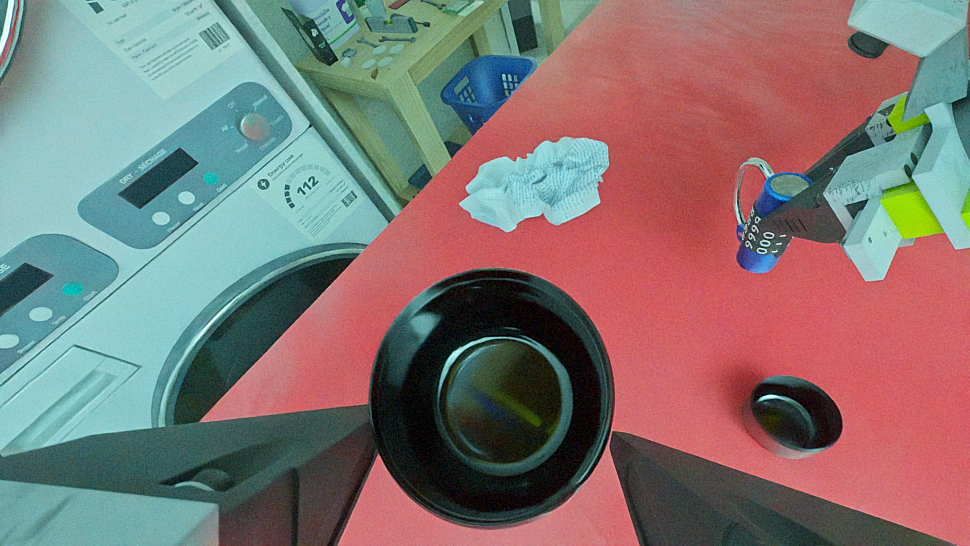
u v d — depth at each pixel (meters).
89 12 0.448
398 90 1.129
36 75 0.437
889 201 0.179
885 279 0.340
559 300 0.090
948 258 0.335
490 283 0.097
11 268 0.474
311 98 0.720
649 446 0.087
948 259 0.334
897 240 0.181
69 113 0.466
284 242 0.725
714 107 0.516
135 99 0.503
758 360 0.333
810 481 0.280
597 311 0.402
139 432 0.058
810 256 0.369
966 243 0.168
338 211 0.785
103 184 0.507
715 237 0.410
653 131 0.525
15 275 0.478
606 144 0.538
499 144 0.610
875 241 0.172
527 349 0.119
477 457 0.108
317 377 0.461
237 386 0.489
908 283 0.333
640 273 0.412
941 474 0.263
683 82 0.563
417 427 0.106
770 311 0.352
